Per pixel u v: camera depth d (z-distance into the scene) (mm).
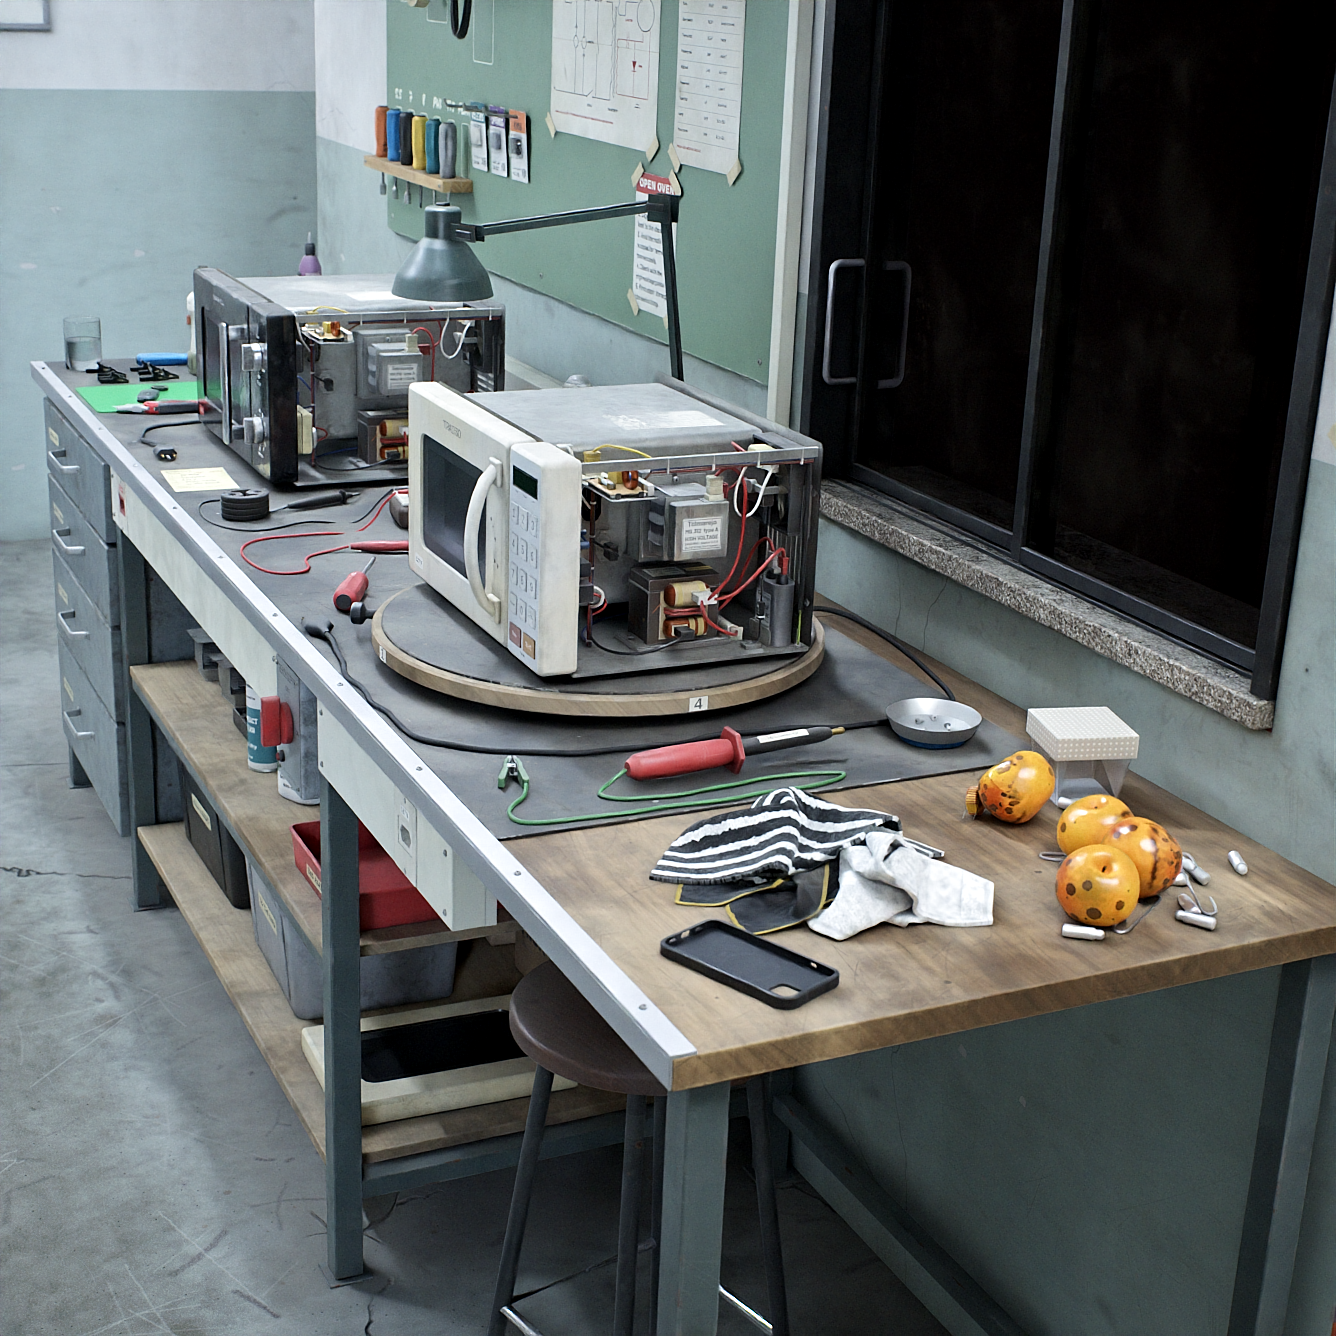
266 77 6132
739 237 2984
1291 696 2072
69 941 3792
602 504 2437
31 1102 3269
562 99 3496
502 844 2059
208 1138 3191
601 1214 3041
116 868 4094
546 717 2391
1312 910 1987
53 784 4481
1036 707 2471
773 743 2263
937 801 2208
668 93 3139
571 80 3455
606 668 2371
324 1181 3093
